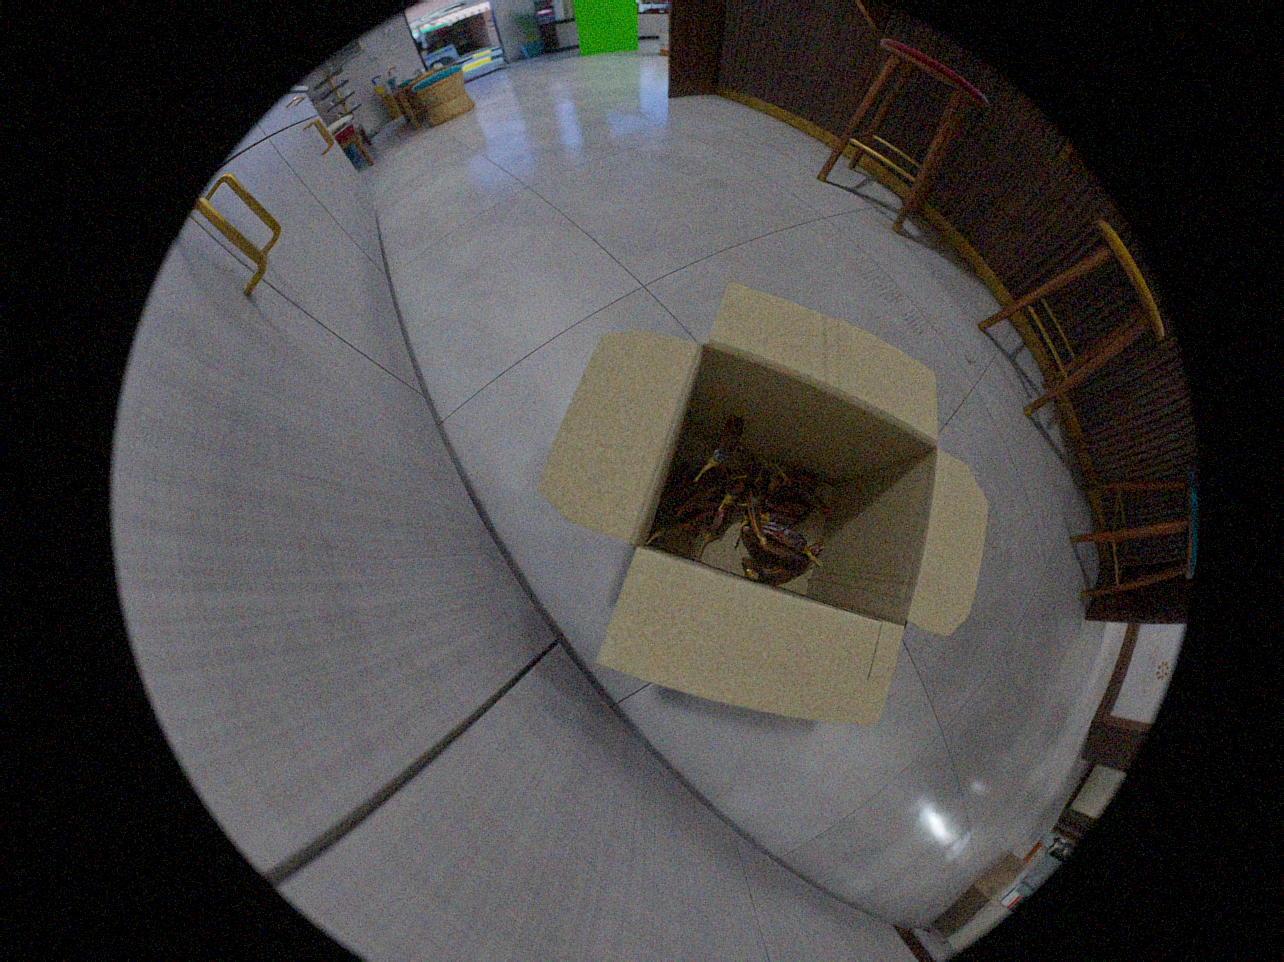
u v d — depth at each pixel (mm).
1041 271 364
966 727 454
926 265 623
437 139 803
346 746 83
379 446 276
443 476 396
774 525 474
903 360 296
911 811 423
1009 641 480
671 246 609
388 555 214
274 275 129
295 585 110
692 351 291
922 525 279
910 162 514
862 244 623
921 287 607
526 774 187
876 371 291
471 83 1130
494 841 111
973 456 544
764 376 310
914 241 638
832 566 452
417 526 279
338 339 256
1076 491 528
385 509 241
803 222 628
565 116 755
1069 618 469
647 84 830
